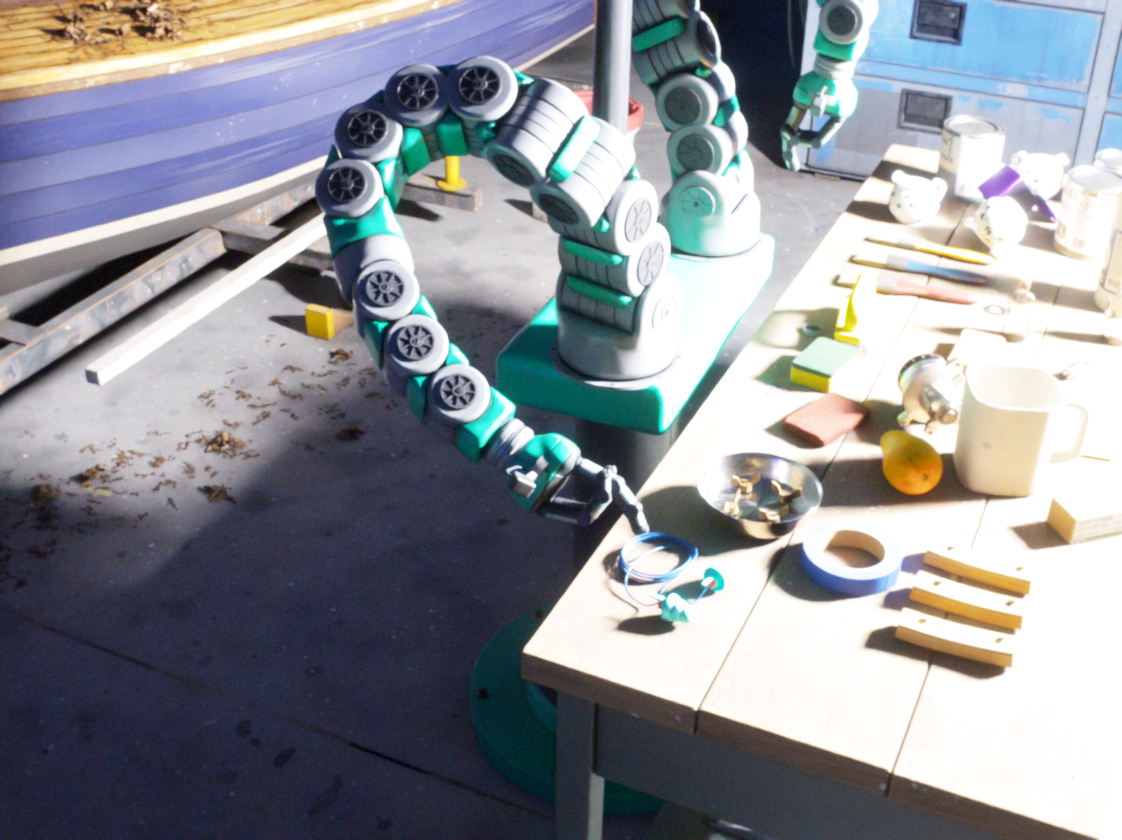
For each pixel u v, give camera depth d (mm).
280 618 2766
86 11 2999
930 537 1639
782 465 1710
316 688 2593
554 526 3039
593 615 1513
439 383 1550
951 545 1590
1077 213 2278
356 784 2388
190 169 3088
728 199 2137
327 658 2665
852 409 1854
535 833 2297
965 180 2494
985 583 1563
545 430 3377
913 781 1310
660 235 1794
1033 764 1325
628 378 1852
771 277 4116
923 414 1844
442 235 4358
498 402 1557
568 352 1871
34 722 2507
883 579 1539
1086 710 1389
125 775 2399
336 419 3414
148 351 3331
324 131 3324
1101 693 1410
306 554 2946
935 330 2089
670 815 2047
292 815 2326
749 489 1692
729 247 2183
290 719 2524
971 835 1362
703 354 1976
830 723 1373
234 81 2999
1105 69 4169
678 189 2155
